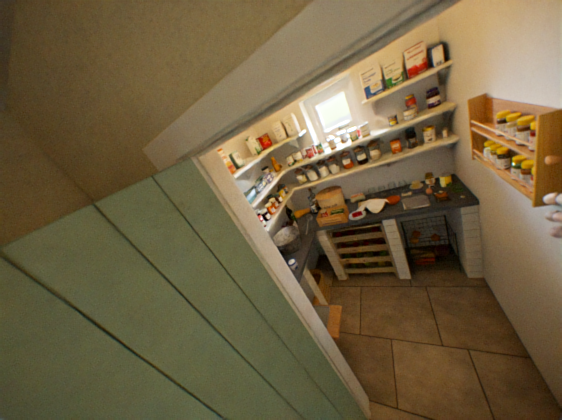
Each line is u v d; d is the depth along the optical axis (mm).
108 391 326
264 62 330
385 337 1666
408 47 1427
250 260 631
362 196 2040
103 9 398
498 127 832
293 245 1795
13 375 258
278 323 686
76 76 525
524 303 1125
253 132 2186
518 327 1283
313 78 338
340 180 2180
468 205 1412
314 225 2110
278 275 789
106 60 463
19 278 275
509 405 1108
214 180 615
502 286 1366
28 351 271
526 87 709
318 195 2186
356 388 1241
